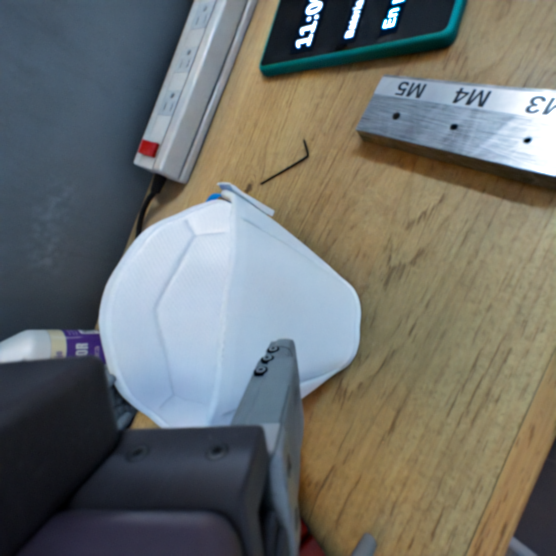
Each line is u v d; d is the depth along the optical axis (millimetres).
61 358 67
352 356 195
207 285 149
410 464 170
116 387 138
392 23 213
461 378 164
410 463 170
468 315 168
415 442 171
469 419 159
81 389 60
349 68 242
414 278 187
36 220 301
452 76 196
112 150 331
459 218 179
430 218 188
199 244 154
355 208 217
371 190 213
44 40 265
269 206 261
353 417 191
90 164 320
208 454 62
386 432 180
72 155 306
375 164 215
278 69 274
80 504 57
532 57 174
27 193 289
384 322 192
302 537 183
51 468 53
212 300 149
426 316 179
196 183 321
